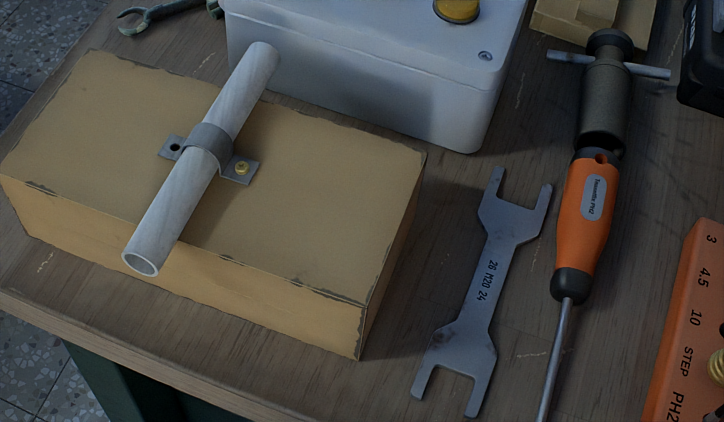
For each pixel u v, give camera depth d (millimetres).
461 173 516
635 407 431
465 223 494
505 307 463
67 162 420
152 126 438
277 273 391
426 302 461
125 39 564
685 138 548
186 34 570
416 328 451
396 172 431
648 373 444
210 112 423
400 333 449
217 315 447
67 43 1708
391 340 446
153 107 445
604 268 482
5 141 505
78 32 1729
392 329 450
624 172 526
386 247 404
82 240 440
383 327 450
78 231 433
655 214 508
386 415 421
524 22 603
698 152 542
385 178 428
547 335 454
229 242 399
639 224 503
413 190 425
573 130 544
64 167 418
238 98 428
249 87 434
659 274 482
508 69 554
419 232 488
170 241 382
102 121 437
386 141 442
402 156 437
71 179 414
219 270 407
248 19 494
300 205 415
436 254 480
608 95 517
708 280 447
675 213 510
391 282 467
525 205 505
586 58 559
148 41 564
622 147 515
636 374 443
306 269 394
